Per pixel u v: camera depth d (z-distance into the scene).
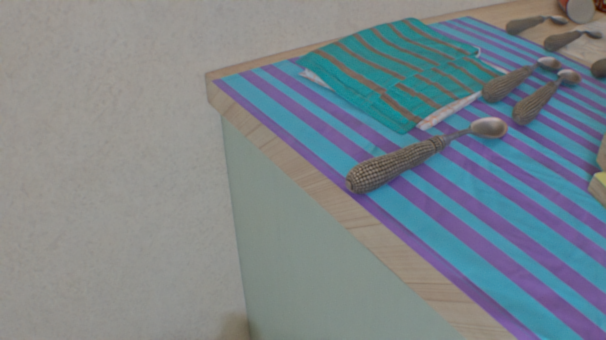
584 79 0.526
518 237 0.313
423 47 0.531
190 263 0.685
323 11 0.599
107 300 0.631
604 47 0.629
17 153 0.466
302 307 0.570
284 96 0.487
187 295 0.714
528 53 0.587
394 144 0.411
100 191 0.548
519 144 0.408
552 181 0.363
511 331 0.252
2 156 0.457
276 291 0.632
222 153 0.622
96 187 0.542
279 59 0.569
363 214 0.354
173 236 0.643
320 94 0.489
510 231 0.319
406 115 0.435
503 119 0.444
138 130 0.539
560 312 0.259
